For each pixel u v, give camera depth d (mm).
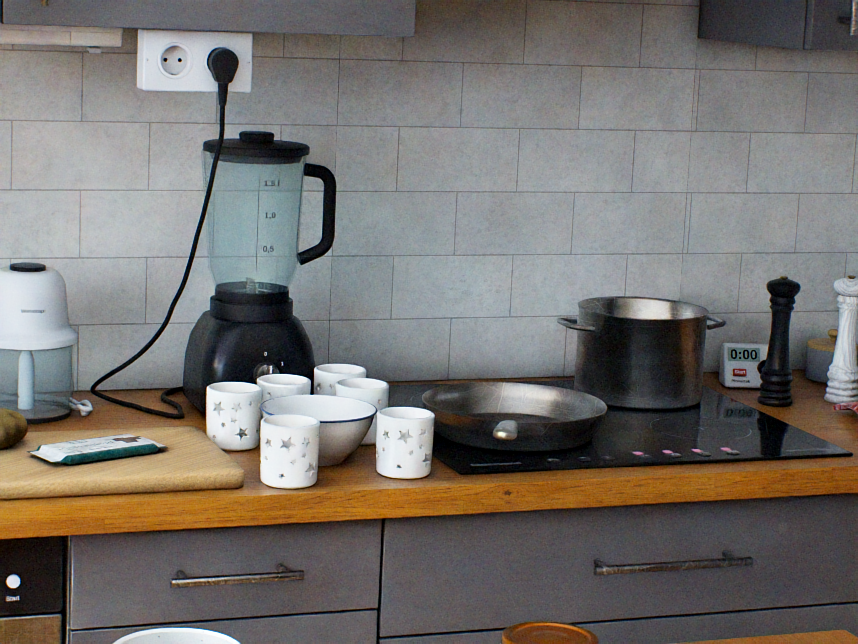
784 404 3147
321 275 3123
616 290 3302
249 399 2702
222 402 2697
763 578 2818
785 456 2807
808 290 3425
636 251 3301
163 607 2523
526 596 2695
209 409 2713
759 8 3086
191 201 3032
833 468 2779
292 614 2593
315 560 2582
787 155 3365
